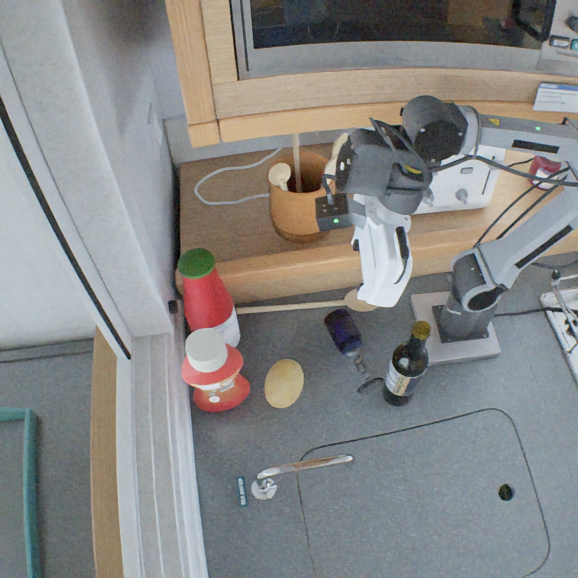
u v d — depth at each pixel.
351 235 0.894
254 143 1.054
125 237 0.553
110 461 0.623
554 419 0.688
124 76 0.619
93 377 0.709
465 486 0.640
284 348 0.810
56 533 0.610
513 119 0.474
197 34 0.450
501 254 0.649
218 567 0.587
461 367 0.766
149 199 0.740
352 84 0.539
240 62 0.493
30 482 0.642
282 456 0.693
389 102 0.565
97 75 0.444
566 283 0.861
